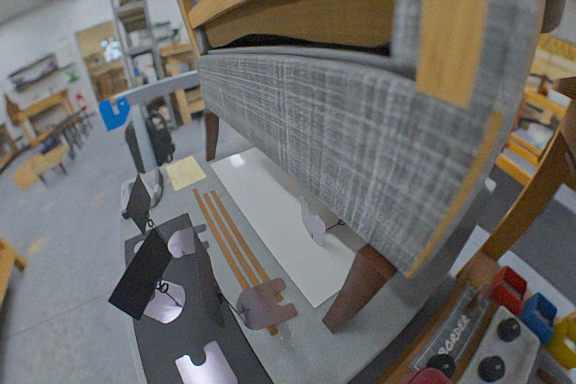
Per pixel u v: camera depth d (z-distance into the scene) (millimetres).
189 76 865
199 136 1967
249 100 339
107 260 901
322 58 196
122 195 554
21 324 522
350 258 403
